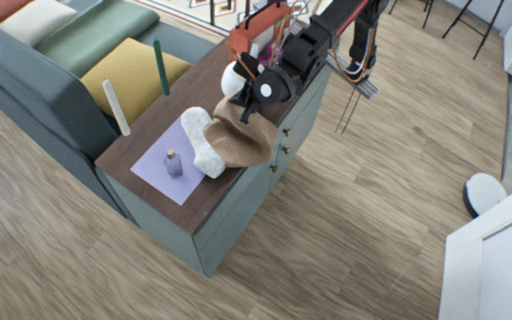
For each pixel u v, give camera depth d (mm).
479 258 1194
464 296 1192
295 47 626
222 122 938
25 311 1293
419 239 1552
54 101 839
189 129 913
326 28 615
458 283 1279
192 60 1544
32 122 1209
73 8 1803
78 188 1647
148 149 894
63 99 848
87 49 1520
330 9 626
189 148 899
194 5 2509
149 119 948
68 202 1602
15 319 1266
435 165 1791
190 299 1387
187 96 998
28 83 871
